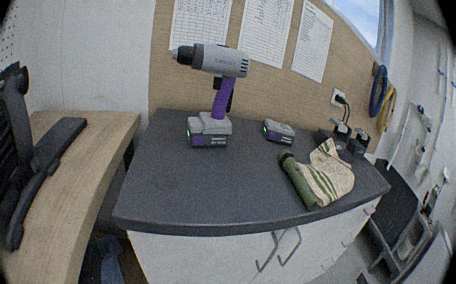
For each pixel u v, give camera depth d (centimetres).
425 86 52.1
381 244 111.3
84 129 36.5
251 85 62.4
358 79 68.9
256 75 60.8
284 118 71.9
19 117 8.5
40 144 21.5
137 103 57.6
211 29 50.1
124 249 74.3
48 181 18.4
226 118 45.2
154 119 50.5
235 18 49.6
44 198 15.3
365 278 87.5
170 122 51.0
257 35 53.5
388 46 63.4
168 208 26.0
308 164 47.6
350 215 48.6
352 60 62.9
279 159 43.6
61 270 9.7
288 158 40.7
